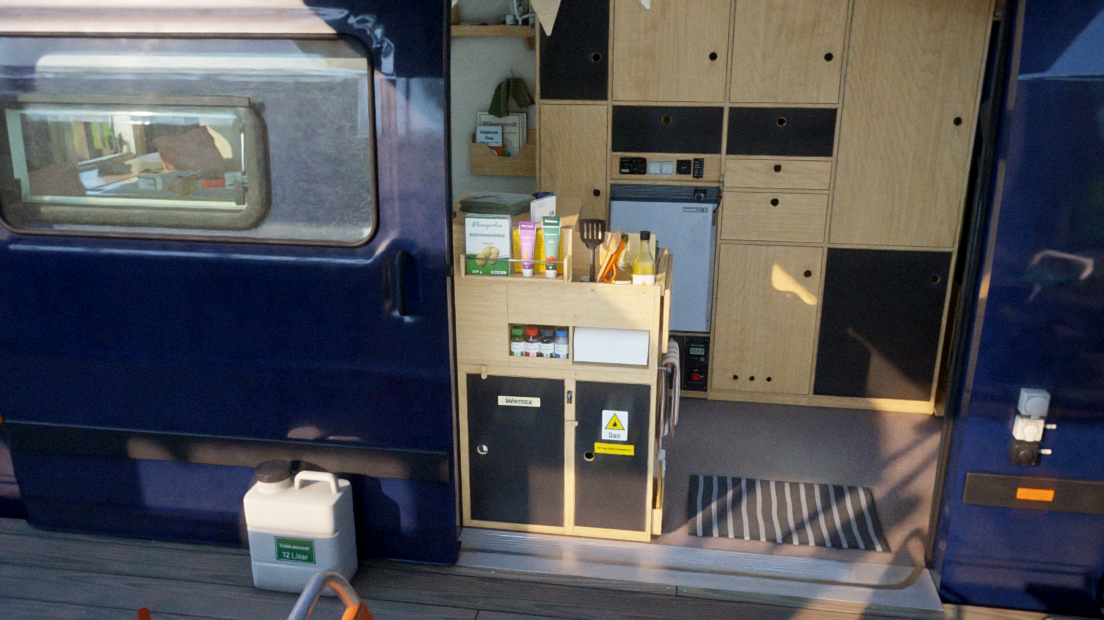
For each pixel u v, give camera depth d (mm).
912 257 3626
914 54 3388
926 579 2718
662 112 3599
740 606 2596
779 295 3761
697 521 3008
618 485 2858
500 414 2844
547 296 2692
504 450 2883
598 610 2579
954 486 2553
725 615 2557
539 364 2768
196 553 2853
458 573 2748
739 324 3828
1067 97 2212
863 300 3713
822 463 3405
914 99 3438
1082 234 2282
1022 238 2307
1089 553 2544
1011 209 2294
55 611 2583
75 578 2731
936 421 3748
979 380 2433
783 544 2893
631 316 2671
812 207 3625
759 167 3608
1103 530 2516
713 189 3669
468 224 2609
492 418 2853
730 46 3480
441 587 2682
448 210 2614
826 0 3376
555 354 2766
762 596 2639
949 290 3645
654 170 3703
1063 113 2222
